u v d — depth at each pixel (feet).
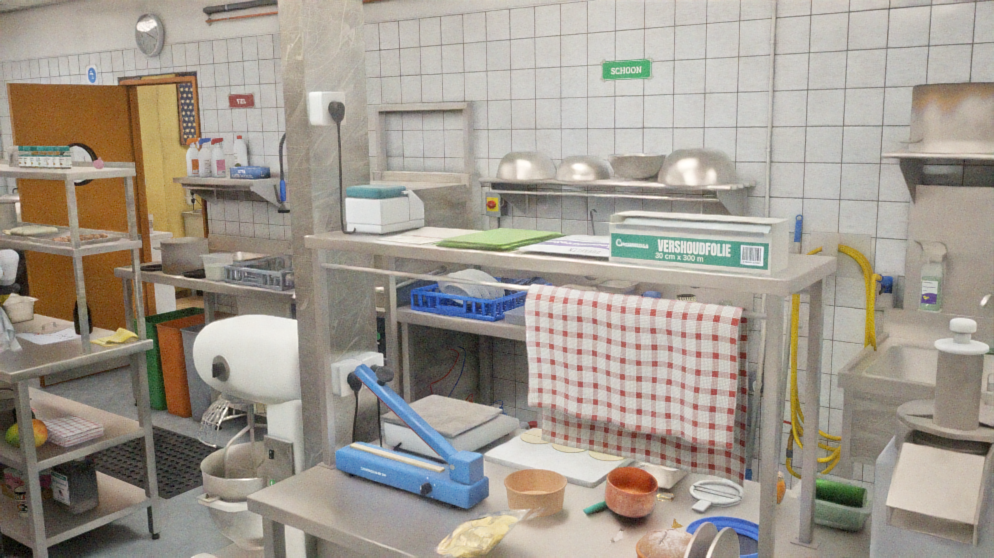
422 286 14.613
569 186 14.455
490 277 13.842
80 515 12.141
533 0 14.340
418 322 13.570
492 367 15.985
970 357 5.255
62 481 12.112
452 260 6.509
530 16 14.396
